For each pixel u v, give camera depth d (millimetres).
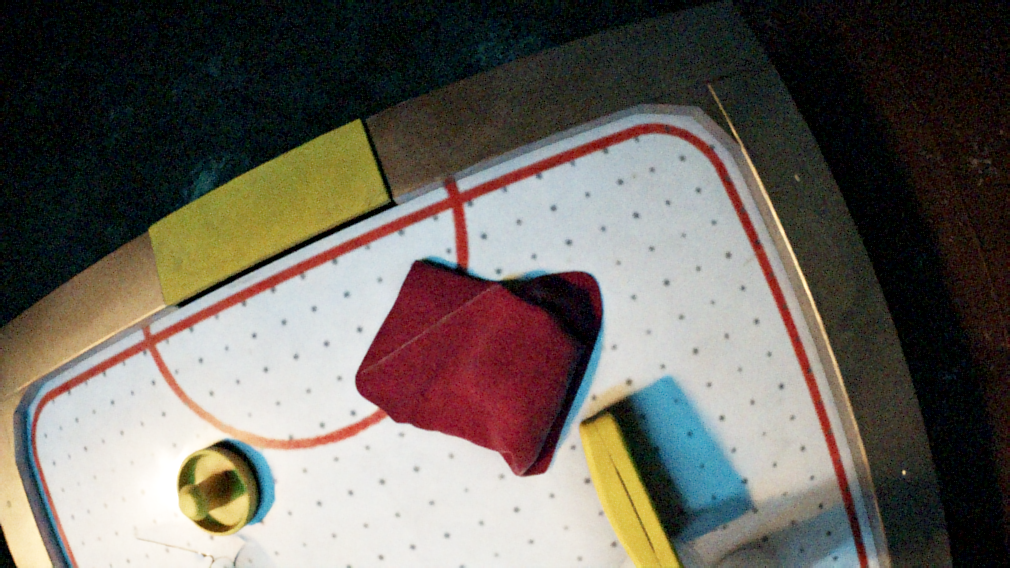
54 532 401
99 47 1314
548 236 434
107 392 420
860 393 395
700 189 438
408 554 404
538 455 410
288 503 409
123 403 418
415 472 413
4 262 1232
